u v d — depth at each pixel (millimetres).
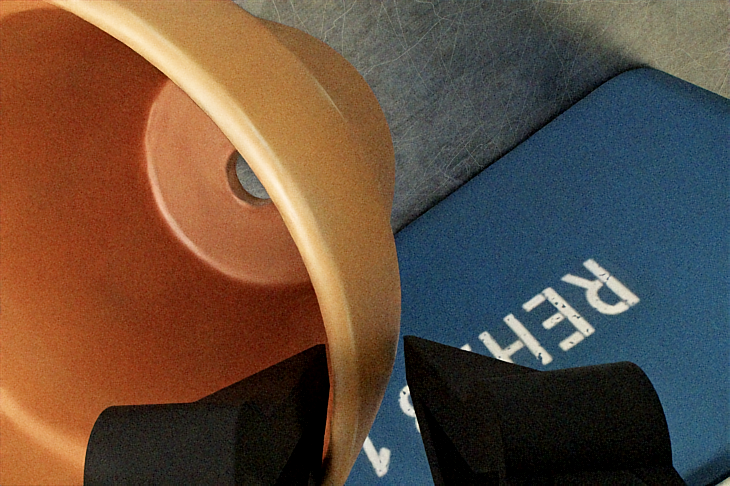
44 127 227
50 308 241
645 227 424
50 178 239
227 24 138
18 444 221
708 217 406
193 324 264
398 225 539
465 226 504
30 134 224
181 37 125
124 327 254
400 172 516
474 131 514
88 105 236
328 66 206
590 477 93
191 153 262
